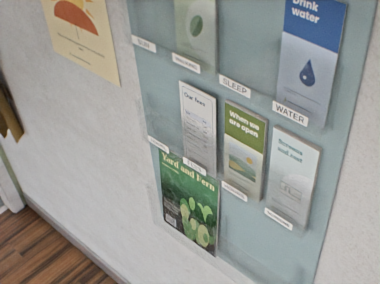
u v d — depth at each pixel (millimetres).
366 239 895
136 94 1124
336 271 1028
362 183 810
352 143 768
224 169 1026
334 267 1024
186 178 1177
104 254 2181
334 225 935
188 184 1186
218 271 1443
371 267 936
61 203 2152
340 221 915
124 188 1536
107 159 1484
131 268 2028
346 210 883
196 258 1494
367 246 905
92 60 1155
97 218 1922
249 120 874
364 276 970
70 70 1274
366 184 805
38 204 2470
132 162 1375
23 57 1433
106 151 1451
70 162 1732
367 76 664
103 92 1227
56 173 1929
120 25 986
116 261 2117
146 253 1780
